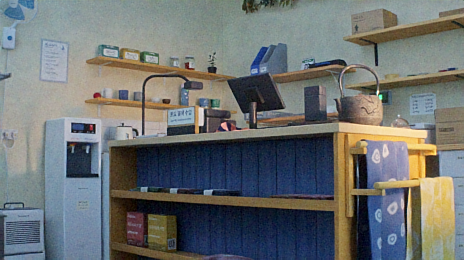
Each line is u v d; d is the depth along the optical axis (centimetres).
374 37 386.5
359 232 173.8
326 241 189.5
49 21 401.8
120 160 270.3
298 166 201.0
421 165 206.7
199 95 504.5
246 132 198.9
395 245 176.6
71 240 363.5
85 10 425.0
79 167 385.7
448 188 195.5
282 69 462.8
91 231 375.3
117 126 413.1
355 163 176.3
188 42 499.6
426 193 182.3
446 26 352.4
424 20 377.4
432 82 364.8
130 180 273.6
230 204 203.6
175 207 251.8
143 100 277.0
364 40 393.5
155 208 263.1
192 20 504.9
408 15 386.9
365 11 414.3
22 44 385.1
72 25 415.9
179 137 226.9
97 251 377.2
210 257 213.6
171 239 240.7
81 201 371.8
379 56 403.2
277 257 205.2
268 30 487.4
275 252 206.1
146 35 466.4
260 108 243.5
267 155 212.5
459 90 355.6
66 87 409.0
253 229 215.2
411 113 380.6
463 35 355.3
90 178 378.6
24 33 386.7
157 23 475.7
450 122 329.1
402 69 388.4
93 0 430.8
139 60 443.2
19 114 380.1
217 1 529.5
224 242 226.7
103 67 433.8
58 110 402.8
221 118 257.1
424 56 376.1
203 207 237.6
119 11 448.1
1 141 368.9
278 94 232.3
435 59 369.8
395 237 176.8
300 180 199.9
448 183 195.7
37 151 388.1
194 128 223.2
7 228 335.2
